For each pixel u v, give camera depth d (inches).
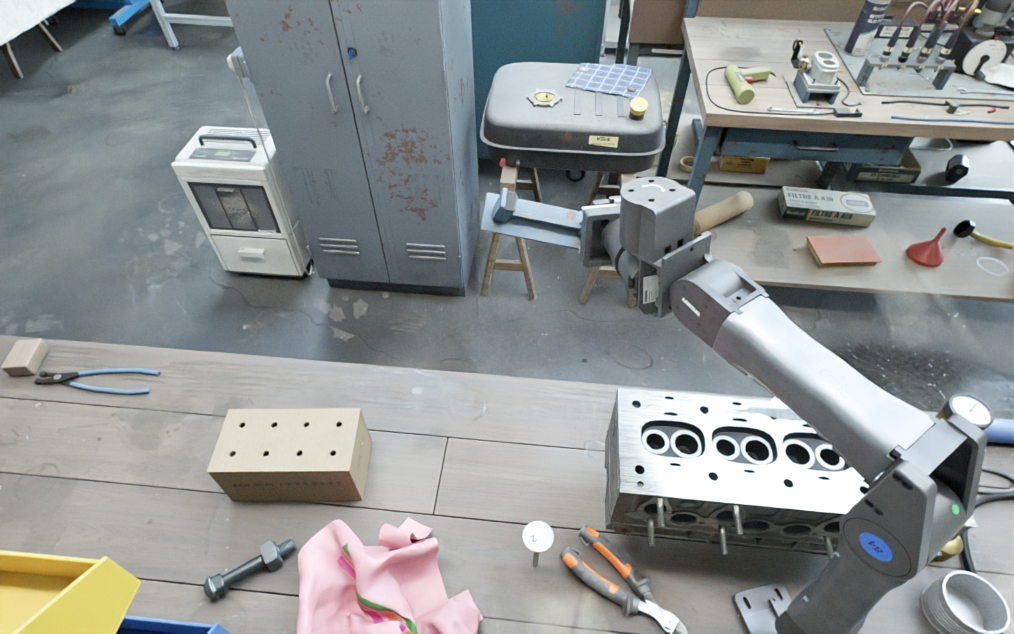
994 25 65.58
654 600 31.34
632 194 22.71
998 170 103.10
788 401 20.20
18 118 131.20
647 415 29.72
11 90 139.60
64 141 124.98
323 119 69.94
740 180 103.58
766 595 31.50
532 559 33.21
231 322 90.90
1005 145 108.26
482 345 87.71
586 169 76.01
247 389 40.88
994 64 67.19
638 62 147.92
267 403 40.12
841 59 71.71
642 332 89.29
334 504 35.43
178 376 41.64
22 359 41.16
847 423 18.50
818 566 32.92
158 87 140.49
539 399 40.27
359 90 64.99
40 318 91.66
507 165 77.77
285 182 86.20
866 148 66.59
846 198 93.07
